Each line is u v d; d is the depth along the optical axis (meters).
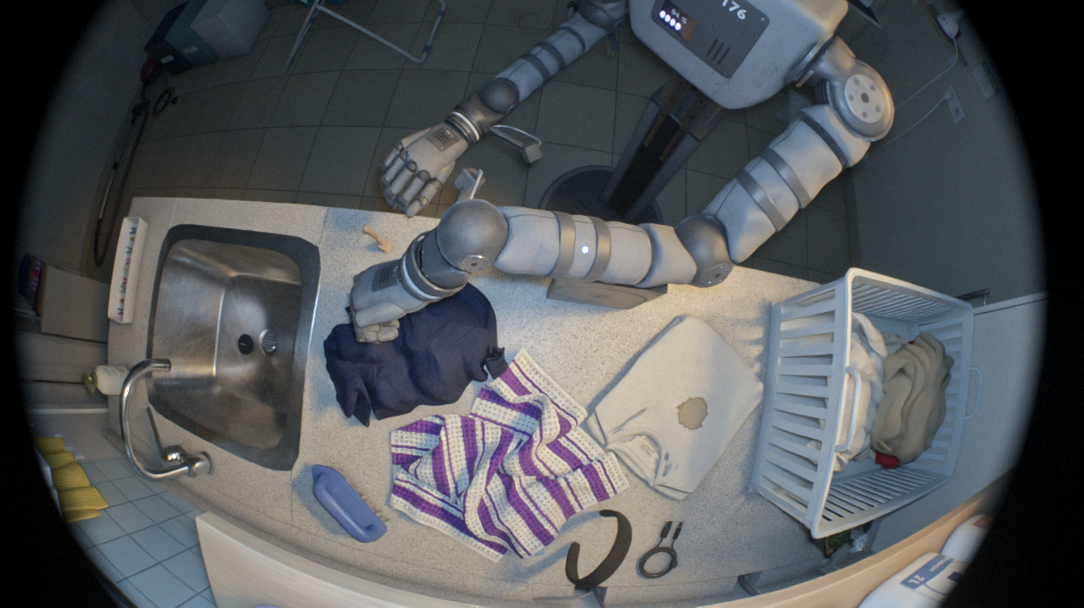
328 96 1.705
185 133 1.679
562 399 0.654
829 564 0.618
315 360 0.655
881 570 0.186
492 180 1.653
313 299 0.668
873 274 0.456
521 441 0.617
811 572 0.602
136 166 1.649
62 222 1.181
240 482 0.611
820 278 1.635
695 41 0.398
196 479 0.603
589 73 1.746
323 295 0.671
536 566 0.612
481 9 1.798
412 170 0.546
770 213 0.377
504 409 0.650
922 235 1.102
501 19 1.788
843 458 0.494
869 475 0.602
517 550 0.584
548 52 0.593
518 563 0.612
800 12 0.259
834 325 0.481
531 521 0.591
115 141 1.615
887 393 0.469
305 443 0.632
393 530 0.615
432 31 1.748
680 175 1.681
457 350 0.581
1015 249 0.496
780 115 1.714
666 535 0.617
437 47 1.753
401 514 0.620
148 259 0.670
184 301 0.755
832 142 0.325
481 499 0.612
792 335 0.600
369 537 0.542
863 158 1.268
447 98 1.708
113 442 0.550
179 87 1.736
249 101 1.705
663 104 0.789
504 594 0.601
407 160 0.546
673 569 0.612
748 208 0.386
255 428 0.724
